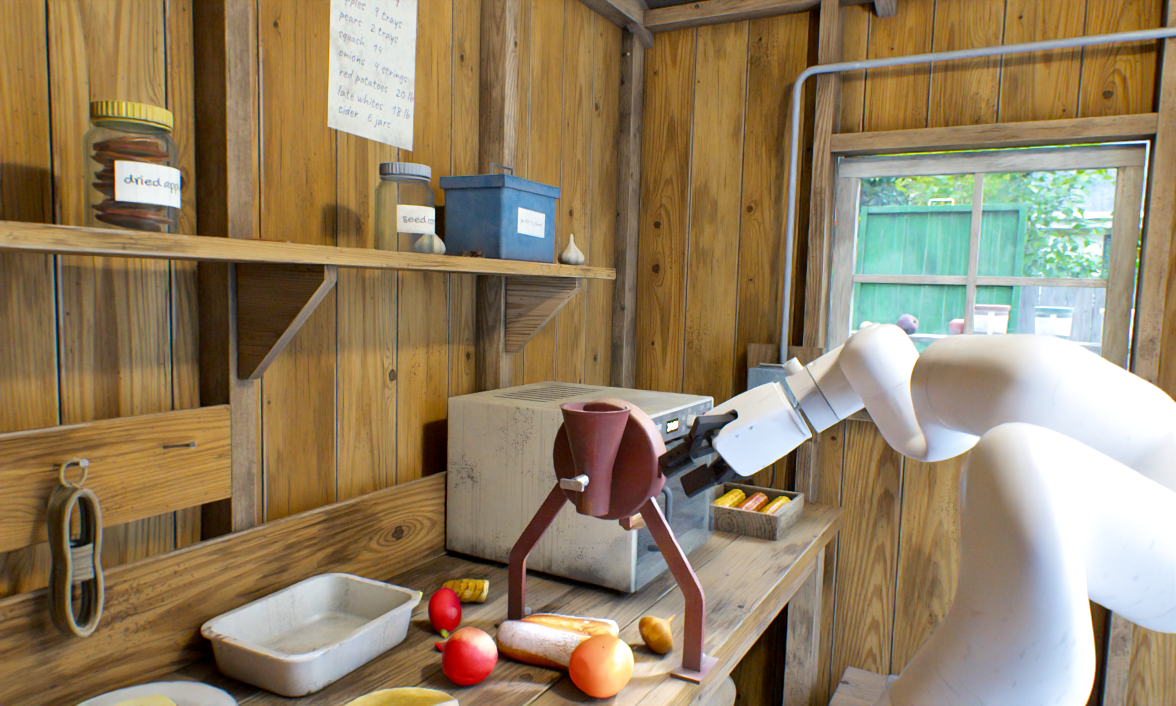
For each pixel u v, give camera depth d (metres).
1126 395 0.552
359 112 1.268
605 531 1.247
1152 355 1.518
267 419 1.157
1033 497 0.449
